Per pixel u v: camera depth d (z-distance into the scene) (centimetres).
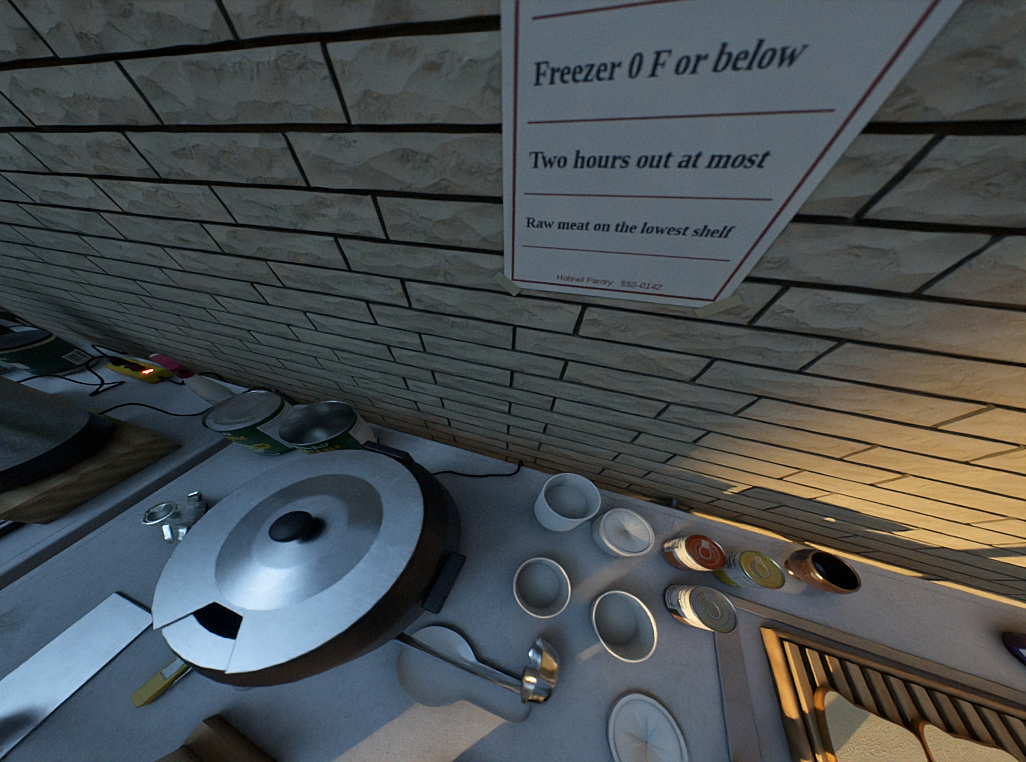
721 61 19.0
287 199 38.9
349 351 70.9
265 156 34.8
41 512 56.4
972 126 18.7
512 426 75.2
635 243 29.7
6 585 51.8
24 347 87.3
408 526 33.7
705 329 35.3
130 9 26.9
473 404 71.6
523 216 30.9
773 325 32.3
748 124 20.8
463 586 51.0
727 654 44.3
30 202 59.3
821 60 17.8
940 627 48.1
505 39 21.1
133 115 35.7
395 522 34.0
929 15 15.7
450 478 68.7
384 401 89.0
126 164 42.6
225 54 27.5
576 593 50.6
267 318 68.3
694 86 20.2
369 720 38.5
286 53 26.0
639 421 55.5
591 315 38.9
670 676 42.6
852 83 18.1
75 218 58.9
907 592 52.1
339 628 26.1
